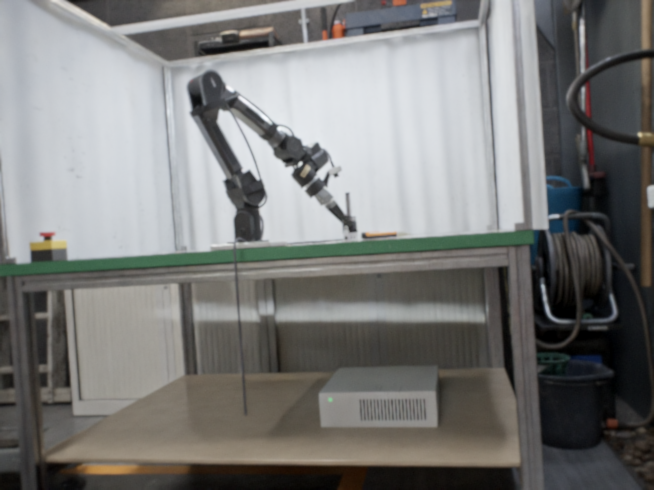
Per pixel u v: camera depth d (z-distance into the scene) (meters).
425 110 2.477
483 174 2.425
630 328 2.459
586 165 2.969
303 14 3.193
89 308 2.958
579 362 2.292
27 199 1.775
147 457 1.620
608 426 2.231
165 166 2.653
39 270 1.596
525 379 1.377
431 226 2.484
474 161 2.436
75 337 3.023
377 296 2.703
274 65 2.599
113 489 2.026
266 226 2.627
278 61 2.600
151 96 2.567
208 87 1.466
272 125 1.589
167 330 2.885
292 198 2.609
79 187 2.041
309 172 1.656
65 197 1.966
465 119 2.442
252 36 3.060
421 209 2.484
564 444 2.102
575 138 2.797
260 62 2.602
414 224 2.509
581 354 2.374
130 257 1.543
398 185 2.496
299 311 2.772
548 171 3.021
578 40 2.811
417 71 2.480
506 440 1.567
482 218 2.437
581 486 1.809
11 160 1.722
